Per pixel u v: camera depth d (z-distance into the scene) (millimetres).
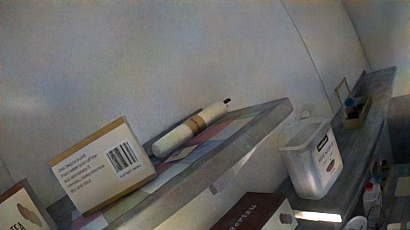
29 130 446
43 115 469
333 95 1108
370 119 890
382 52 1416
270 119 405
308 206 663
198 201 648
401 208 910
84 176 344
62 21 509
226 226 532
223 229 526
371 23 1375
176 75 664
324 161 658
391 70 1203
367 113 938
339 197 611
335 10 1352
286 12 996
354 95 1234
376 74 1308
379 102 965
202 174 325
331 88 1106
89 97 535
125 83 587
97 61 554
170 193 297
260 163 781
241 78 785
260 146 790
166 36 663
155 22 650
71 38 521
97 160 349
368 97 984
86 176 345
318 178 642
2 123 408
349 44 1367
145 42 628
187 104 671
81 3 539
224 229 524
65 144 491
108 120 554
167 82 648
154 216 282
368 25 1404
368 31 1430
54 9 497
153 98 622
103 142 351
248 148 371
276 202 522
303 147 622
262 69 844
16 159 419
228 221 548
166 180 334
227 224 538
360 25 1459
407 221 805
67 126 499
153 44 639
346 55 1297
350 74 1282
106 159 353
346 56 1294
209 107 549
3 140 406
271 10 936
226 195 698
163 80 642
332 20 1279
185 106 667
